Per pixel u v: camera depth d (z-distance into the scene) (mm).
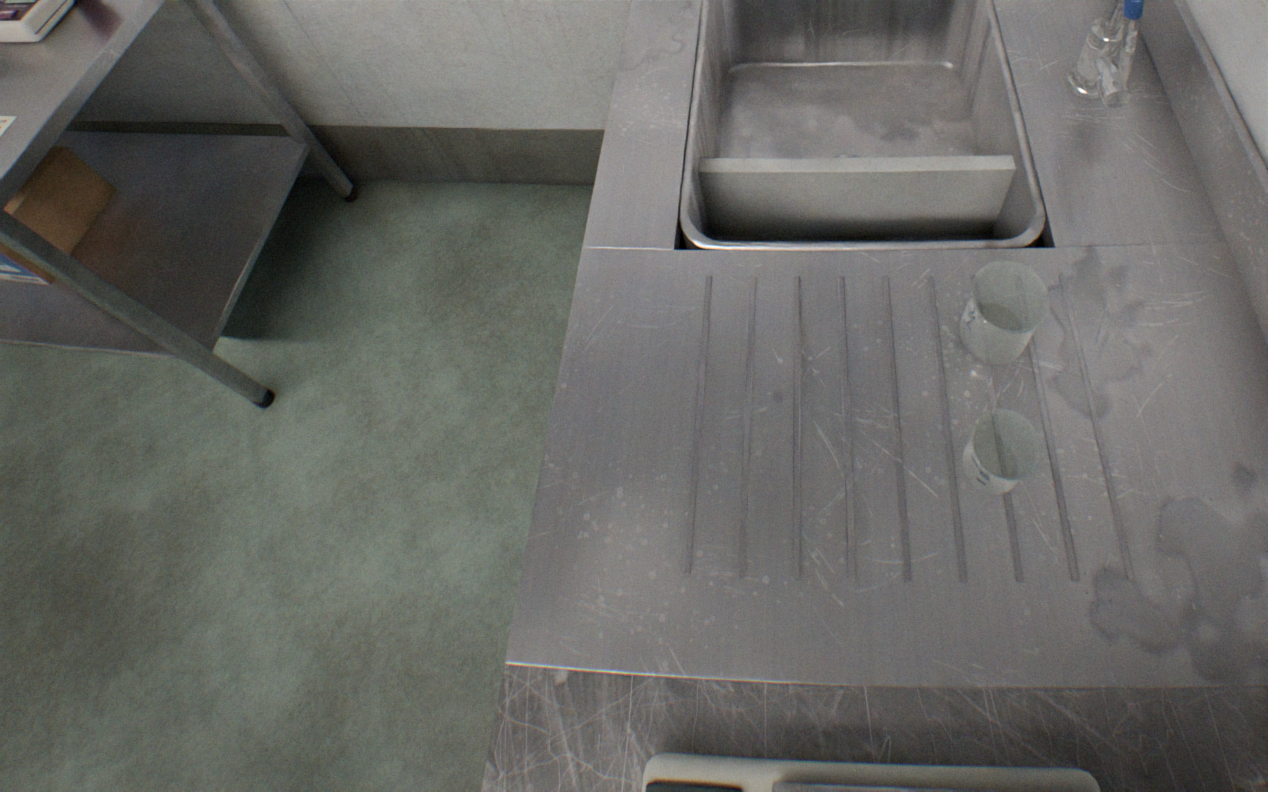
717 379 704
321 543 1353
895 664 536
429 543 1350
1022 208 855
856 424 666
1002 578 571
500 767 505
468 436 1489
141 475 1448
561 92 1648
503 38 1532
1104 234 779
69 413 1542
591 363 721
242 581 1310
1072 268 755
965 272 763
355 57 1600
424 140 1807
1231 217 749
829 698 524
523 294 1709
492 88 1651
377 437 1492
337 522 1379
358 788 1096
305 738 1143
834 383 694
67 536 1368
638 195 855
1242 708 498
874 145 1115
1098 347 696
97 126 1860
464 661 1215
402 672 1206
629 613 571
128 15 1196
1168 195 804
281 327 1673
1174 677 515
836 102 1176
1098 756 487
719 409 684
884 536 600
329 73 1645
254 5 1497
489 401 1538
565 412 689
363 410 1533
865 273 771
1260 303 693
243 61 1521
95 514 1396
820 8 1145
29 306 1456
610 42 1525
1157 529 584
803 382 696
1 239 1014
